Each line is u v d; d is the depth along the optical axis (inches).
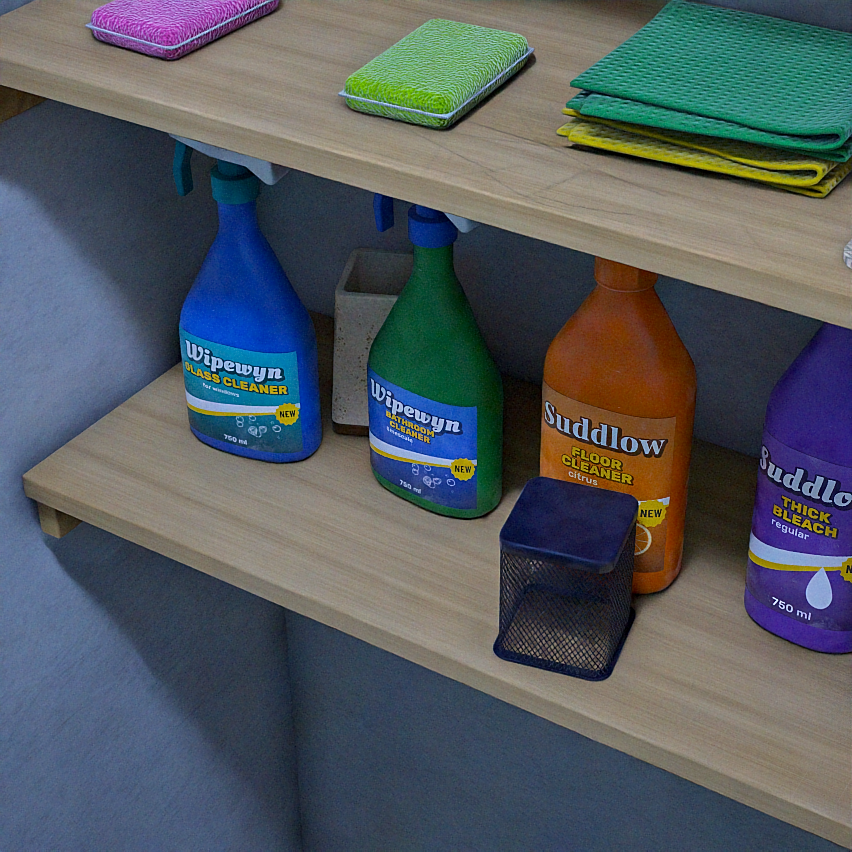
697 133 36.03
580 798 63.45
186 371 50.88
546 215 35.67
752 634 44.83
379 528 48.66
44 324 50.56
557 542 42.05
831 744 41.57
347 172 38.08
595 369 42.80
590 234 35.29
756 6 44.27
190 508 49.52
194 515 49.25
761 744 41.60
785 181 35.72
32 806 57.29
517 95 40.23
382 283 52.52
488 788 66.14
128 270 53.11
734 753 41.36
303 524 48.85
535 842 66.19
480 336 46.62
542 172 36.96
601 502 43.34
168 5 42.79
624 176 36.76
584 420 43.62
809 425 40.84
